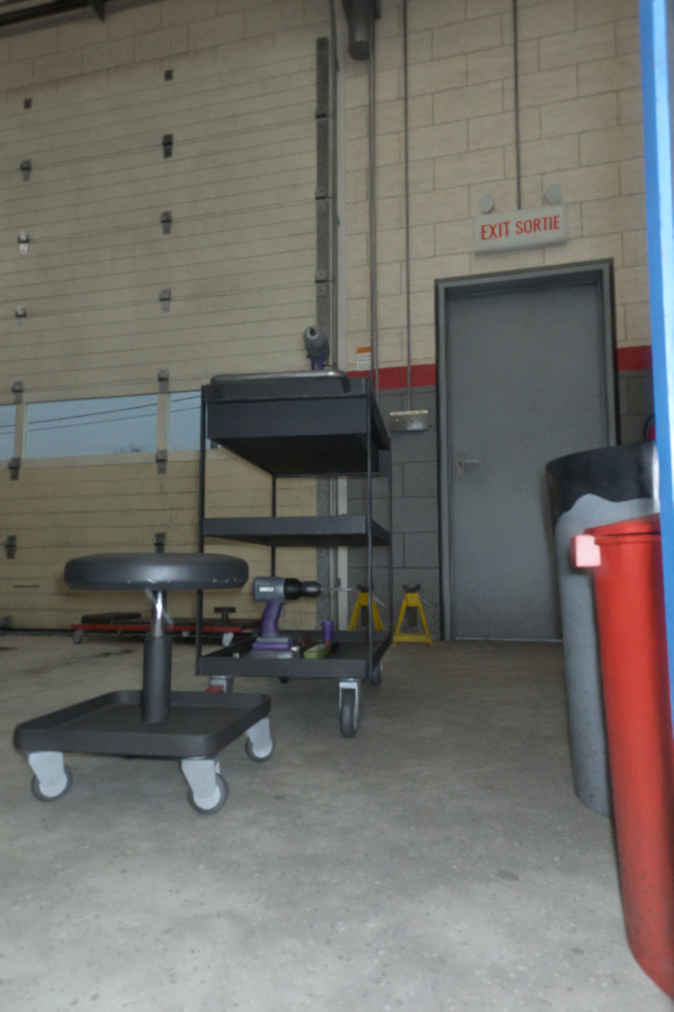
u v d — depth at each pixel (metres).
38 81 4.706
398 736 1.530
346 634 2.285
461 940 0.691
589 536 0.696
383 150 3.989
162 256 4.241
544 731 1.581
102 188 4.408
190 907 0.760
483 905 0.762
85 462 4.246
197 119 4.268
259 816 1.036
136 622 3.537
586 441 3.664
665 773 0.602
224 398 1.637
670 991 0.601
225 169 4.183
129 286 4.282
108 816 1.042
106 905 0.767
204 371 4.084
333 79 4.021
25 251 4.516
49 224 4.498
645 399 3.473
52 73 4.681
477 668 2.600
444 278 3.825
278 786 1.178
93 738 1.053
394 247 3.911
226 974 0.635
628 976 0.634
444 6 3.977
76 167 4.478
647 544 0.619
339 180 4.035
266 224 4.073
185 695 1.402
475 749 1.420
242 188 4.139
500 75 3.847
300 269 3.984
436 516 3.692
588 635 1.064
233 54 4.321
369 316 3.909
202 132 4.251
